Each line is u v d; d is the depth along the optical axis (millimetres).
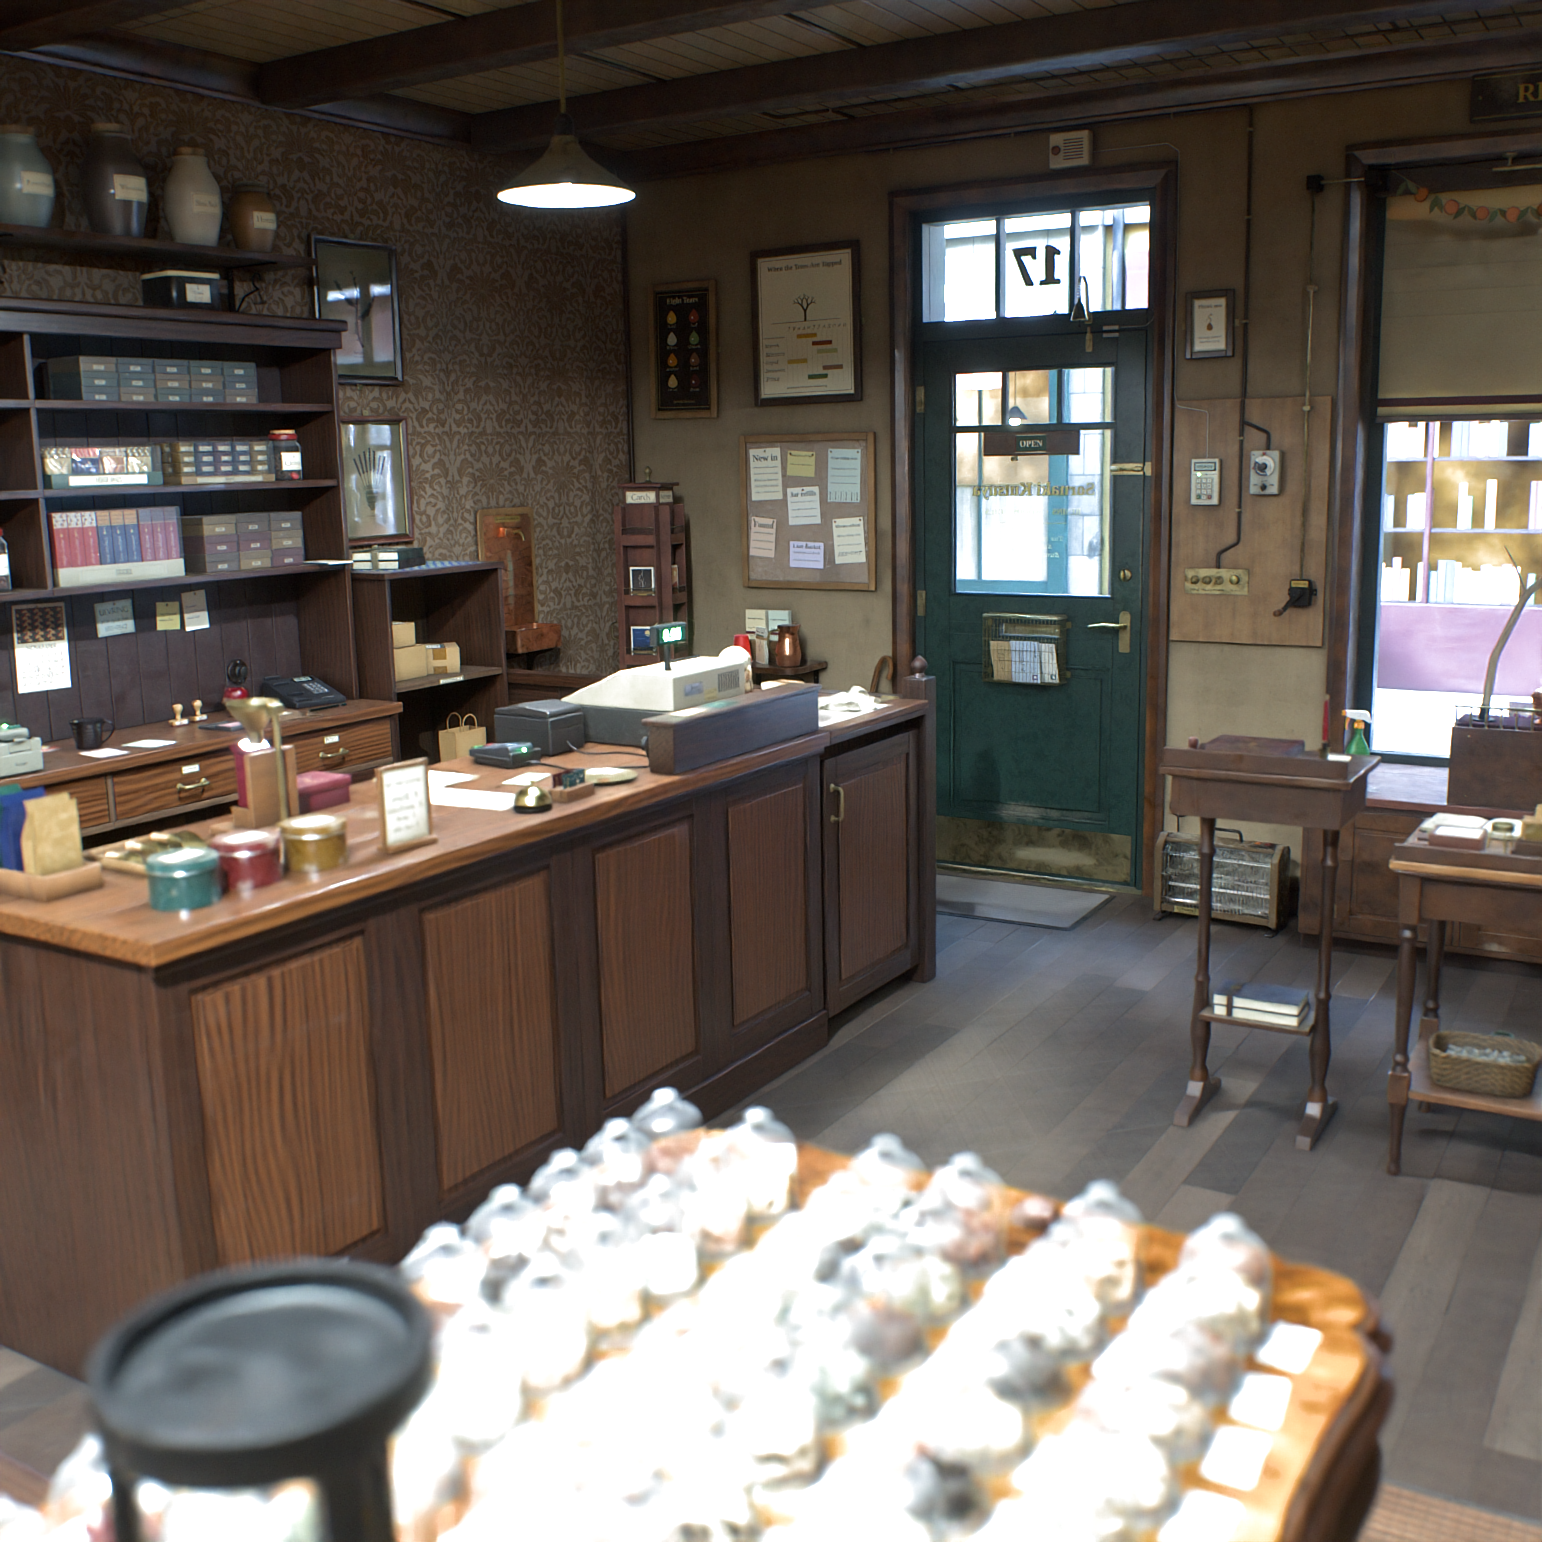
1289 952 5332
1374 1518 2473
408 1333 979
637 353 6849
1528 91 4904
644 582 6537
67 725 4673
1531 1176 3645
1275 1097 4139
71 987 2717
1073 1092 4206
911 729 4930
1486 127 5005
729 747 4029
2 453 4339
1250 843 5582
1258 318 5481
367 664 5339
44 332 4221
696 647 6954
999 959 5333
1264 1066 4349
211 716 5034
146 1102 2660
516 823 3349
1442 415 5355
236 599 5167
